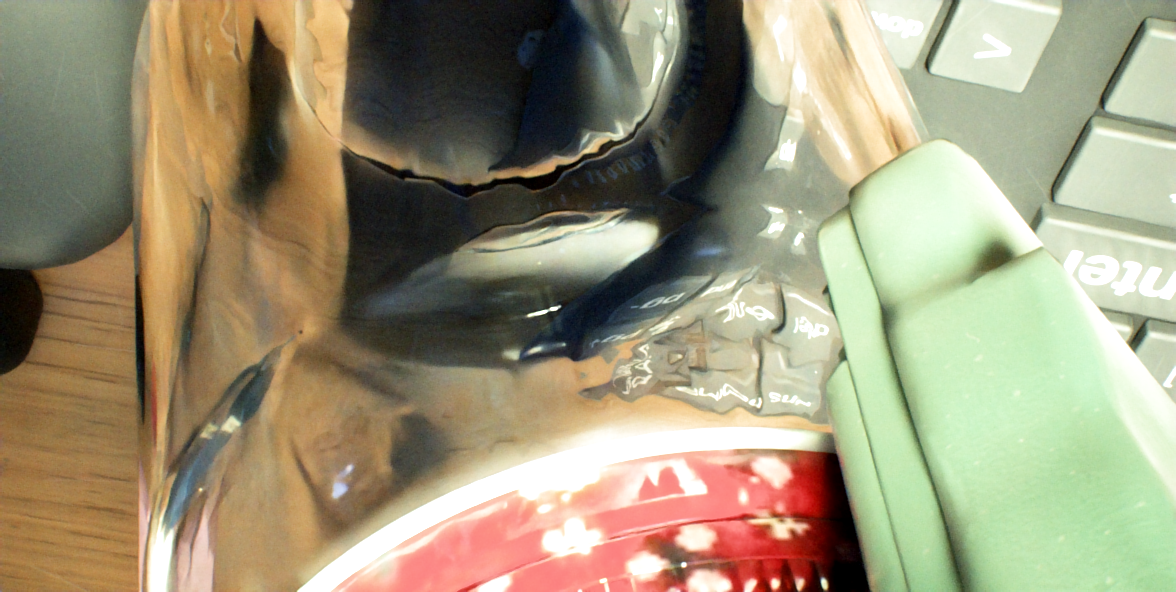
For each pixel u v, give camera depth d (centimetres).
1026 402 12.5
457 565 15.5
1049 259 13.5
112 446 52.4
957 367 13.1
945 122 40.4
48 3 37.8
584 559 15.2
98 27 38.5
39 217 41.2
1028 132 40.4
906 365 13.5
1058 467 11.9
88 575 56.8
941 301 13.8
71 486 53.8
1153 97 39.1
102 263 47.4
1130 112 39.3
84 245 42.4
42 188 40.5
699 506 15.5
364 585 15.9
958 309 13.6
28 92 38.7
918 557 12.2
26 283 47.1
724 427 15.9
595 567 15.1
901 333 13.8
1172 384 44.2
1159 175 40.3
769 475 15.7
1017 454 12.2
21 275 47.0
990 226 14.9
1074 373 12.5
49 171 40.2
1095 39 38.8
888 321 14.1
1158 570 10.8
